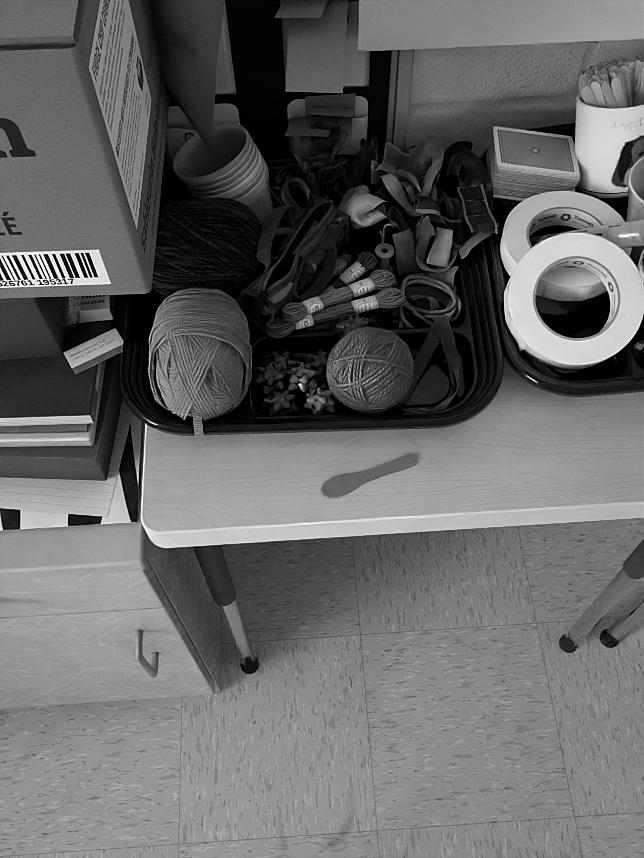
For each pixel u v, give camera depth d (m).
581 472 0.756
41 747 1.330
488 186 0.861
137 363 0.783
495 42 0.785
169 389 0.717
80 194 0.592
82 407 0.771
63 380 0.787
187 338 0.721
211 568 0.951
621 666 1.378
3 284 0.674
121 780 1.303
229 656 1.398
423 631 1.413
